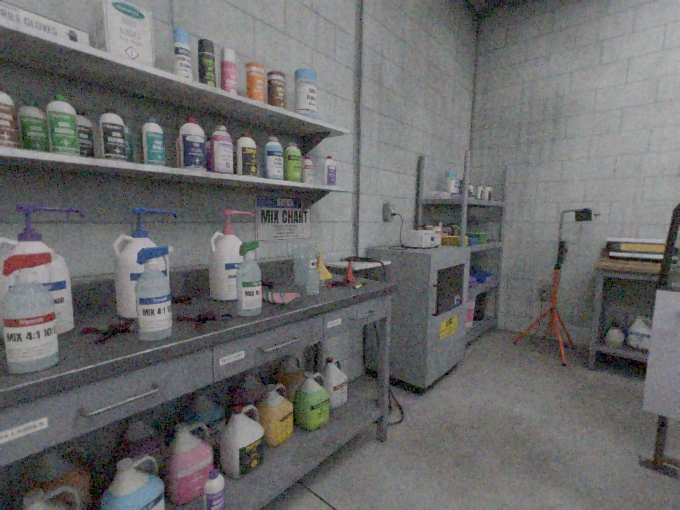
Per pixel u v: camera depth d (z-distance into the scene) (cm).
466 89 376.6
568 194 341.7
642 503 158.6
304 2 197.5
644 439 203.8
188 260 159.6
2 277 92.5
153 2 140.0
